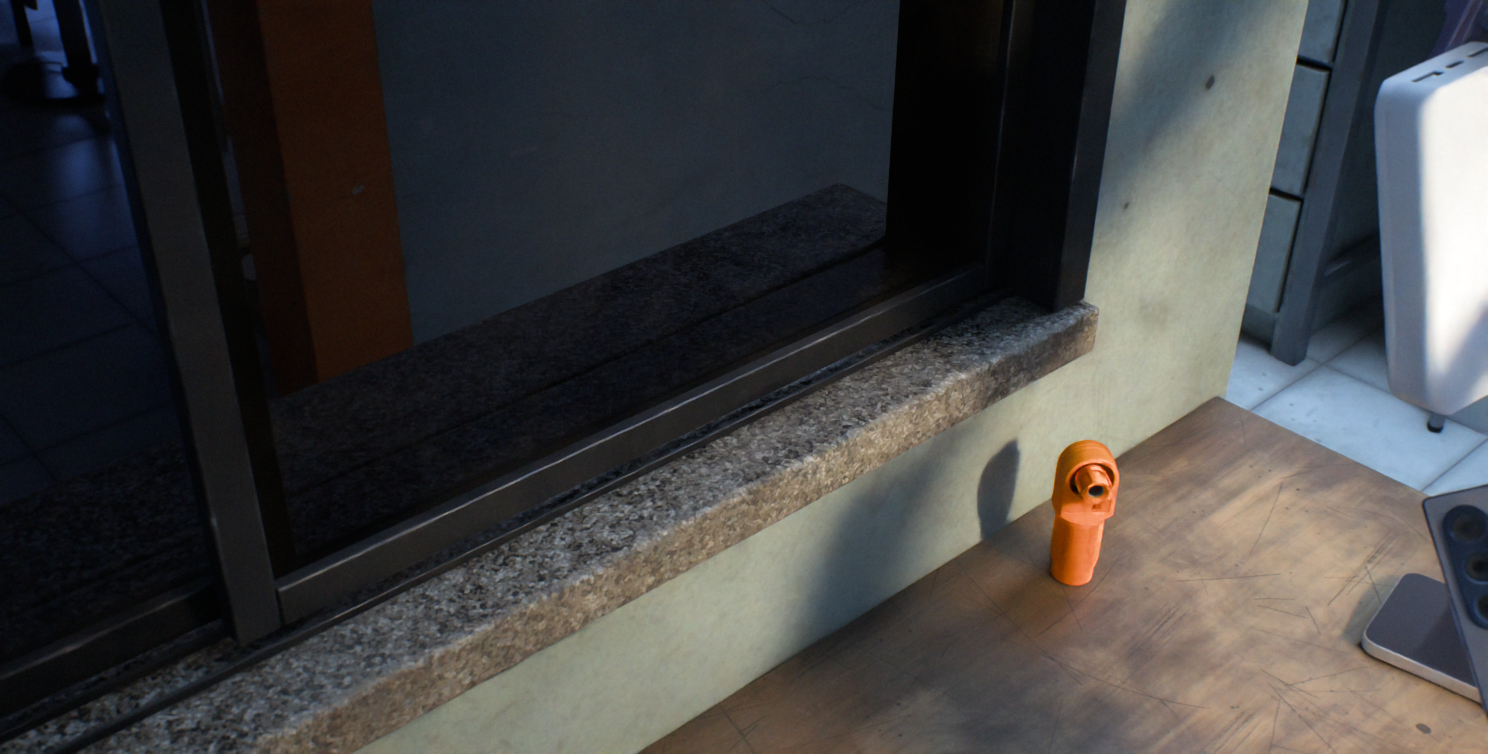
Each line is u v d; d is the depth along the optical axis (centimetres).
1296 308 277.8
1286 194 319.0
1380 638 84.4
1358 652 84.8
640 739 78.1
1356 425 265.9
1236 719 80.3
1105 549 92.6
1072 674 83.2
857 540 84.2
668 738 79.0
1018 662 84.0
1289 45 94.5
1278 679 83.0
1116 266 91.2
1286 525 94.7
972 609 87.8
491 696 69.0
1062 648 85.0
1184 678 83.0
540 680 70.9
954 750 78.4
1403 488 98.1
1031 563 91.4
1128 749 78.5
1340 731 79.6
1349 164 263.4
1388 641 84.2
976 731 79.5
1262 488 98.1
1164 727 79.8
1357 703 81.4
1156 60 84.9
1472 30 63.9
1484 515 58.8
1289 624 86.8
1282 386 276.8
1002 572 90.7
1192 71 88.0
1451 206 62.3
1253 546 92.9
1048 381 91.2
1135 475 99.2
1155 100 86.6
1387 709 81.0
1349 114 256.8
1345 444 260.9
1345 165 262.5
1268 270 278.0
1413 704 81.3
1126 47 82.4
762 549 78.5
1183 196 93.2
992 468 91.0
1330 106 259.5
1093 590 89.3
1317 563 91.5
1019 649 84.9
